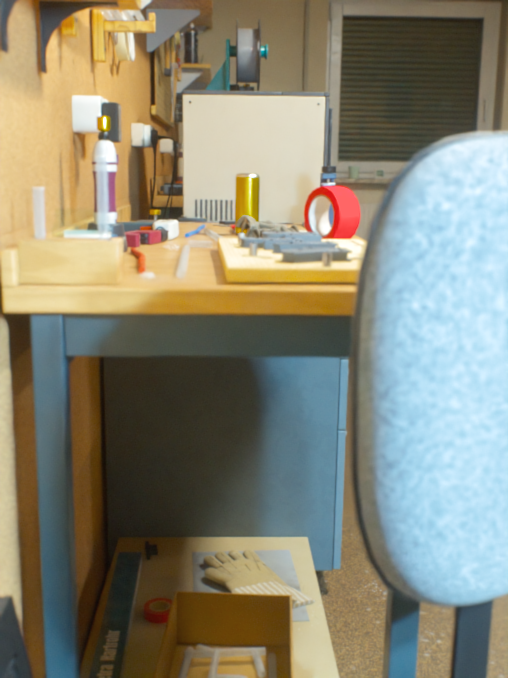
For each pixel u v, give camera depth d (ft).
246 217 5.504
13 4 3.263
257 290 3.329
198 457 6.218
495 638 5.953
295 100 7.372
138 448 6.188
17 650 3.125
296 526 6.359
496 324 2.377
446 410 2.318
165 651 4.380
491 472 2.495
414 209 2.207
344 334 3.437
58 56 4.526
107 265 3.375
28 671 3.206
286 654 4.800
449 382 2.304
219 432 6.183
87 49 5.481
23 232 3.758
